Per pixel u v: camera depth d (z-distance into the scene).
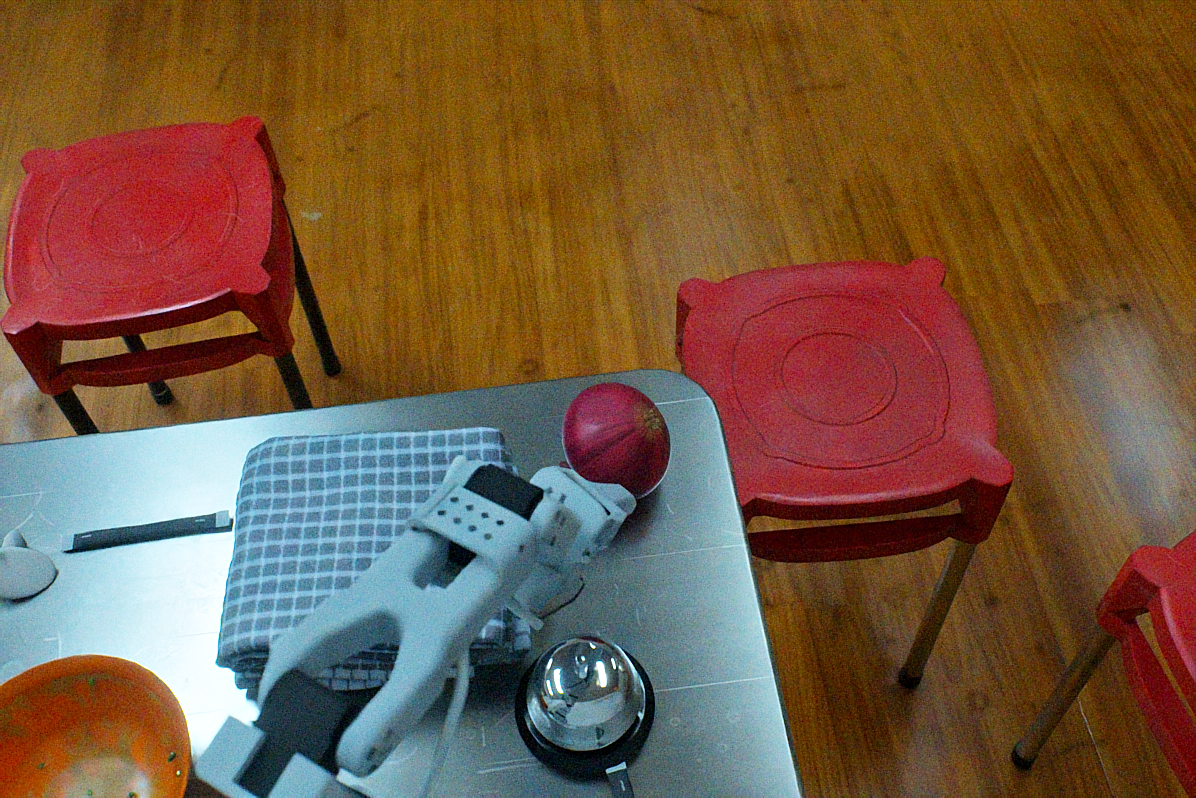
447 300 1.915
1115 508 1.650
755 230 1.976
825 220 1.983
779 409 1.192
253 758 0.455
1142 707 1.107
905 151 2.067
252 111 2.192
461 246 1.982
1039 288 1.880
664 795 0.697
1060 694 1.293
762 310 1.264
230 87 2.233
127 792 0.703
